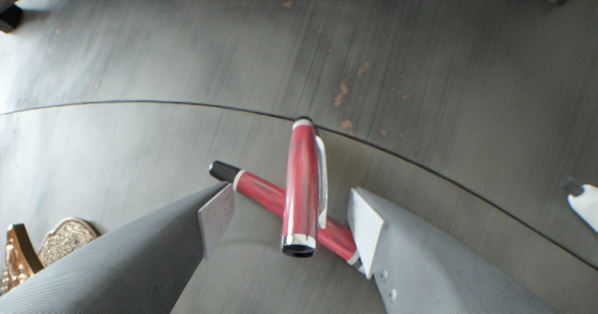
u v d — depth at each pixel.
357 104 0.076
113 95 0.119
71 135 0.138
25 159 0.162
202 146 0.108
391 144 0.075
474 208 0.066
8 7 0.113
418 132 0.069
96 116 0.127
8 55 0.153
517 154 0.052
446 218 0.073
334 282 0.099
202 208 0.068
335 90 0.078
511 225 0.060
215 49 0.092
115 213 0.135
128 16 0.102
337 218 0.092
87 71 0.123
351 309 0.098
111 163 0.130
